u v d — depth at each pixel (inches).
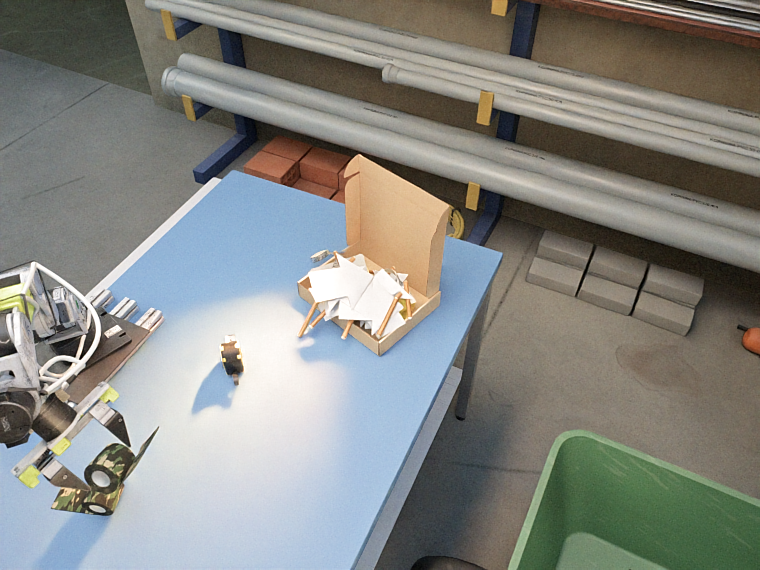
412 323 54.03
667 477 51.47
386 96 104.81
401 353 52.76
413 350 52.98
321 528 42.54
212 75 108.51
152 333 54.03
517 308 95.03
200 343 53.32
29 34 156.17
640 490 53.04
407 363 52.05
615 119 76.28
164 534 42.18
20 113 131.29
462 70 84.29
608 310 94.90
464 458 77.92
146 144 123.90
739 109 75.50
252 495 44.10
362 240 59.46
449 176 91.76
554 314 94.26
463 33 91.27
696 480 50.50
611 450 52.73
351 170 53.21
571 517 56.31
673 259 100.02
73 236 105.32
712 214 83.30
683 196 84.61
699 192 90.67
